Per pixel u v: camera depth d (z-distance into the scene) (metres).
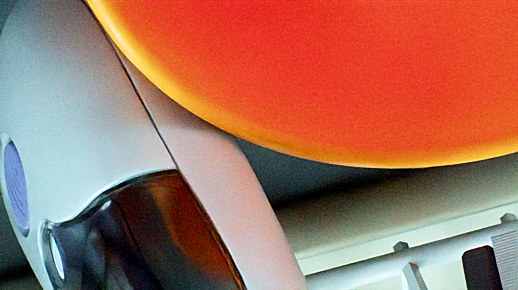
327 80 0.217
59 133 0.202
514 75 0.223
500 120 0.218
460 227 0.299
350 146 0.209
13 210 0.227
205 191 0.188
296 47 0.219
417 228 0.275
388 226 0.274
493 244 0.076
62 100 0.203
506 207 0.299
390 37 0.228
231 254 0.180
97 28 0.210
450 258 0.273
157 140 0.194
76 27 0.210
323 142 0.207
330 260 0.297
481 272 0.074
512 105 0.219
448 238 0.275
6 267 0.281
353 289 0.305
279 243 0.185
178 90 0.192
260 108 0.204
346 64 0.222
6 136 0.222
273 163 0.279
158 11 0.195
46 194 0.206
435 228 0.298
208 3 0.211
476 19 0.230
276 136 0.203
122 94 0.200
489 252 0.076
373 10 0.231
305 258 0.274
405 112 0.218
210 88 0.198
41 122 0.206
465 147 0.214
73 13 0.213
